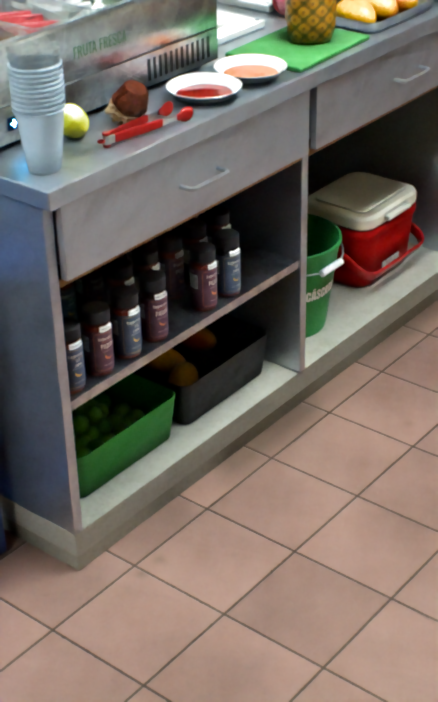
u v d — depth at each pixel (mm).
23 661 2484
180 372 3078
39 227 2303
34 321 2434
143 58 2633
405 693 2393
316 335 3371
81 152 2392
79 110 2414
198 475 2978
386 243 3576
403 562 2719
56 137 2269
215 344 3255
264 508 2891
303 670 2449
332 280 3342
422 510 2874
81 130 2426
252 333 3195
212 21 2774
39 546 2773
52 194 2241
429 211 3752
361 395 3295
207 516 2869
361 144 3809
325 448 3092
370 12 3010
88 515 2719
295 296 3105
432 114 3606
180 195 2555
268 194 3023
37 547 2781
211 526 2837
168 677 2440
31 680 2439
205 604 2616
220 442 3011
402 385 3334
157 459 2893
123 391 3032
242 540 2793
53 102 2227
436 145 3641
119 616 2590
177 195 2547
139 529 2833
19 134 2279
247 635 2535
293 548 2766
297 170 2934
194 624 2565
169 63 2705
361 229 3471
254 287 2932
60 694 2406
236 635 2536
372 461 3041
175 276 2850
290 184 2966
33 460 2641
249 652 2494
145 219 2489
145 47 2625
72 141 2442
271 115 2724
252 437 3124
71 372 2513
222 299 2883
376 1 3073
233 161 2664
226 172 2596
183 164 2532
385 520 2845
